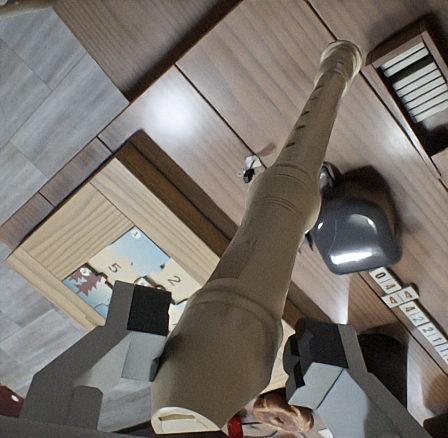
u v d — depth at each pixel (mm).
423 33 477
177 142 678
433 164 554
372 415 115
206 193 716
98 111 1580
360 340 779
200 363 118
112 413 2730
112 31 926
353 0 514
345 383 121
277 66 579
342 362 123
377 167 620
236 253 162
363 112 583
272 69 582
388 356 745
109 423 2811
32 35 1481
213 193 713
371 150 608
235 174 684
